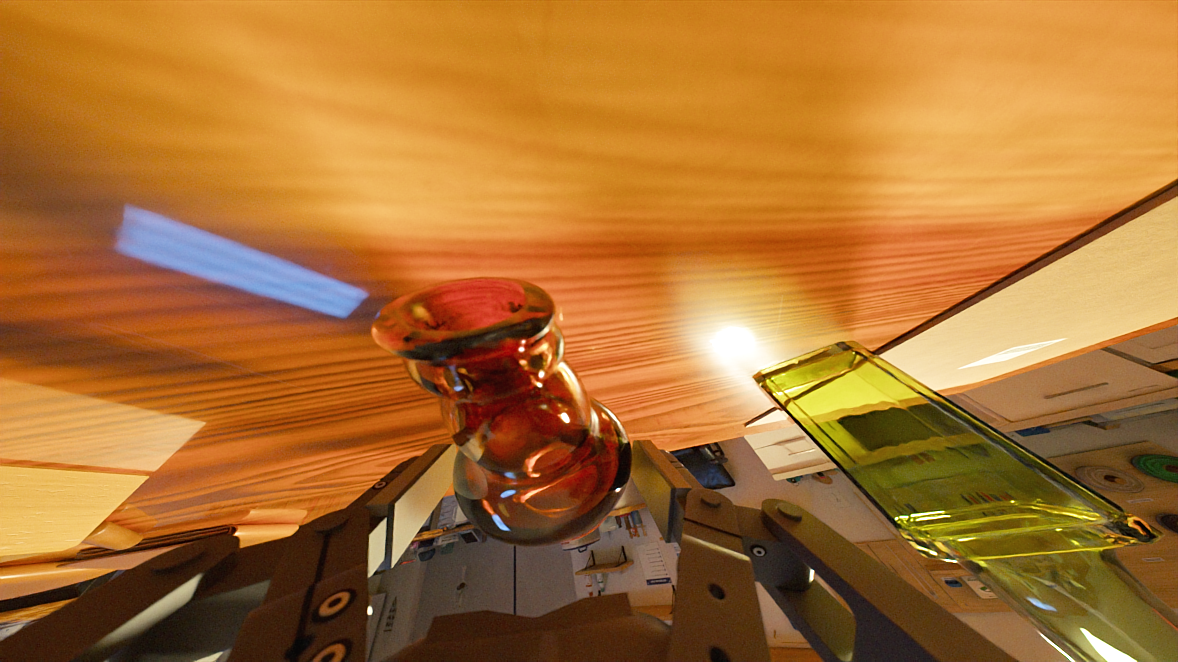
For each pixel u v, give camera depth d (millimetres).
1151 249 116
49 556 220
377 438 139
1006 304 140
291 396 91
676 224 62
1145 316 233
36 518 95
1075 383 1019
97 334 57
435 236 53
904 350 177
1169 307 221
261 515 243
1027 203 80
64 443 89
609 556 2145
